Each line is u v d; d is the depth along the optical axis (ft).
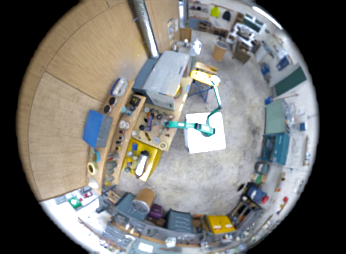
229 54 7.881
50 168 0.637
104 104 2.129
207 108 7.137
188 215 5.215
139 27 1.778
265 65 5.887
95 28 0.732
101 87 1.861
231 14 3.829
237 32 6.225
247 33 5.457
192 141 4.251
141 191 5.938
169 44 4.428
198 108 7.220
